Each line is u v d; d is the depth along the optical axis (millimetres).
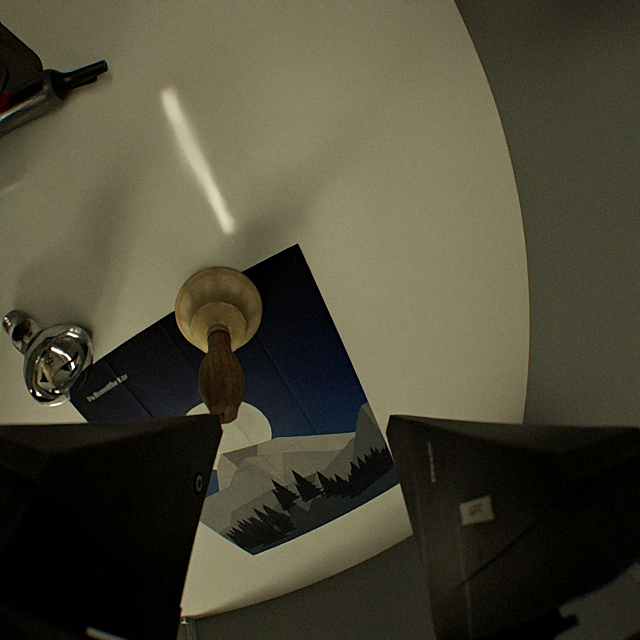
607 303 258
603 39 106
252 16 170
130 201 209
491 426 63
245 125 215
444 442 67
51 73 117
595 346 299
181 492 71
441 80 241
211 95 195
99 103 164
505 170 306
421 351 361
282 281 277
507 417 503
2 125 119
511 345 423
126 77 163
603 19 94
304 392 329
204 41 170
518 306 397
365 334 326
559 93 183
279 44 190
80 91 152
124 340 249
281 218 256
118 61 153
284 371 312
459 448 60
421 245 308
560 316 349
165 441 66
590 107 162
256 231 254
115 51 147
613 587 248
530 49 174
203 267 251
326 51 203
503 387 457
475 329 380
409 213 290
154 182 210
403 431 100
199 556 394
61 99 138
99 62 134
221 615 504
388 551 555
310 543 457
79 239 203
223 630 465
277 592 518
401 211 287
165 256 236
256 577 465
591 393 329
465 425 70
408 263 311
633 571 239
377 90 231
